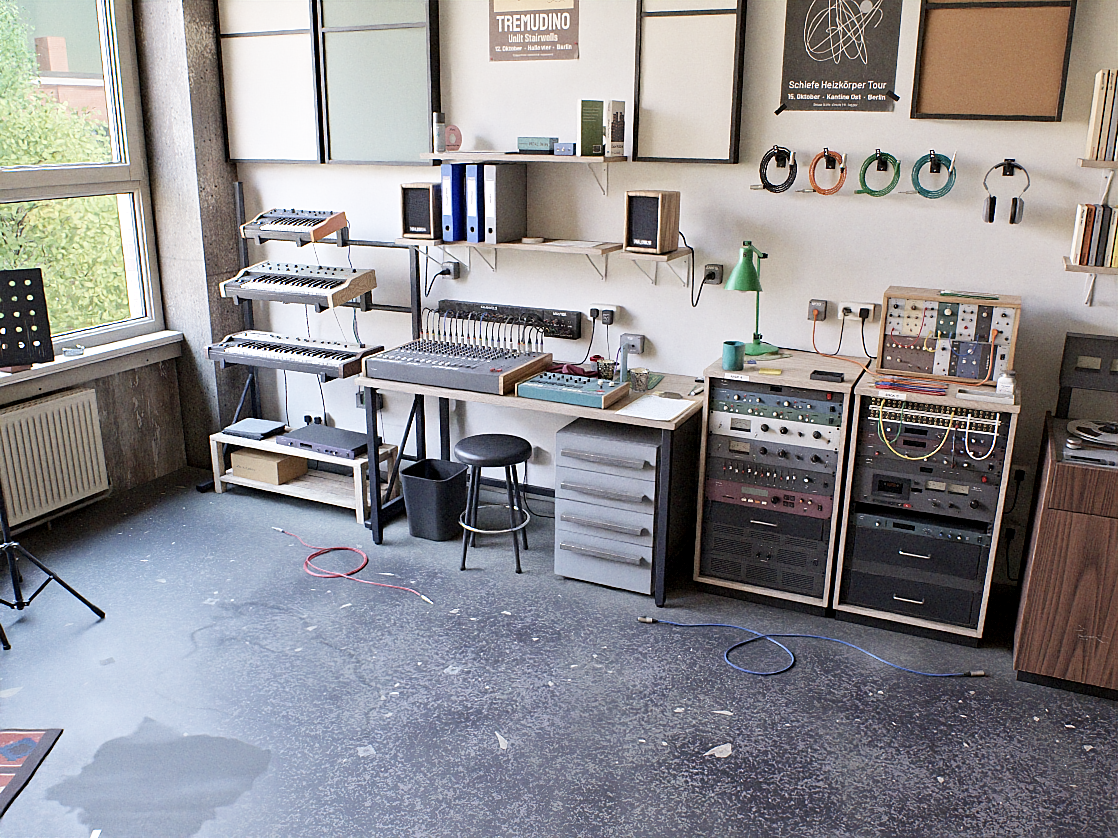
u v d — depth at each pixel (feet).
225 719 9.684
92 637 11.197
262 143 15.202
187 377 16.372
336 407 16.308
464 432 15.308
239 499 15.459
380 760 9.094
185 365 16.316
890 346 11.282
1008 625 11.661
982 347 10.841
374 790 8.672
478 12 13.286
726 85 11.899
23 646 10.963
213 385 16.153
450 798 8.583
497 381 12.210
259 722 9.647
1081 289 11.006
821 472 11.344
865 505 11.518
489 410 14.992
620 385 12.190
